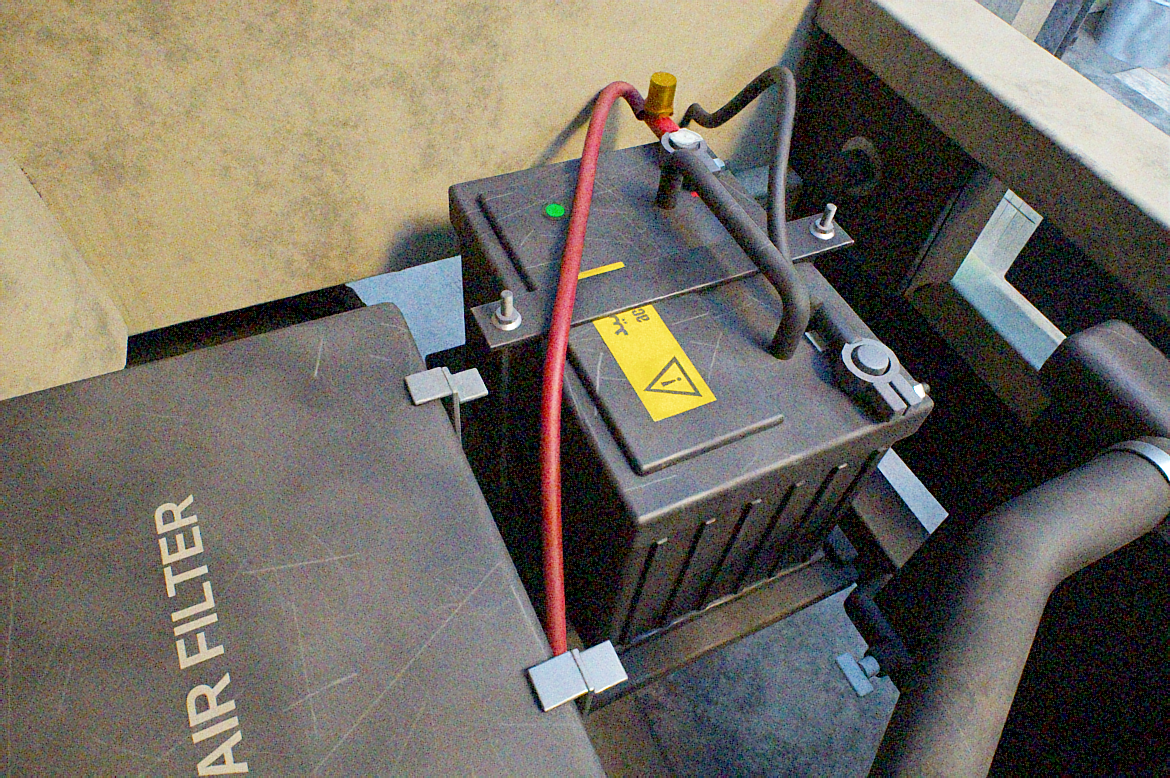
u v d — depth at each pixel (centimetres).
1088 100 43.4
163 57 37.4
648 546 36.6
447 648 27.6
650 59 50.4
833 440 36.9
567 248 40.5
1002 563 30.2
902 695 29.9
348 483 31.2
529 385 43.2
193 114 40.0
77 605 27.2
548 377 36.3
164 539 29.0
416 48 42.8
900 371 40.0
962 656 29.0
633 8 47.0
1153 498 32.6
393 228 51.2
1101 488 32.3
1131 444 34.5
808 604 51.4
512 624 28.4
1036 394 56.9
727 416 36.3
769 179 42.4
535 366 39.7
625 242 43.0
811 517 44.0
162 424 32.0
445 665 27.3
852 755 93.7
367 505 30.7
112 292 45.4
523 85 47.6
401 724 25.9
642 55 49.9
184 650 26.6
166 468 30.8
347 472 31.5
